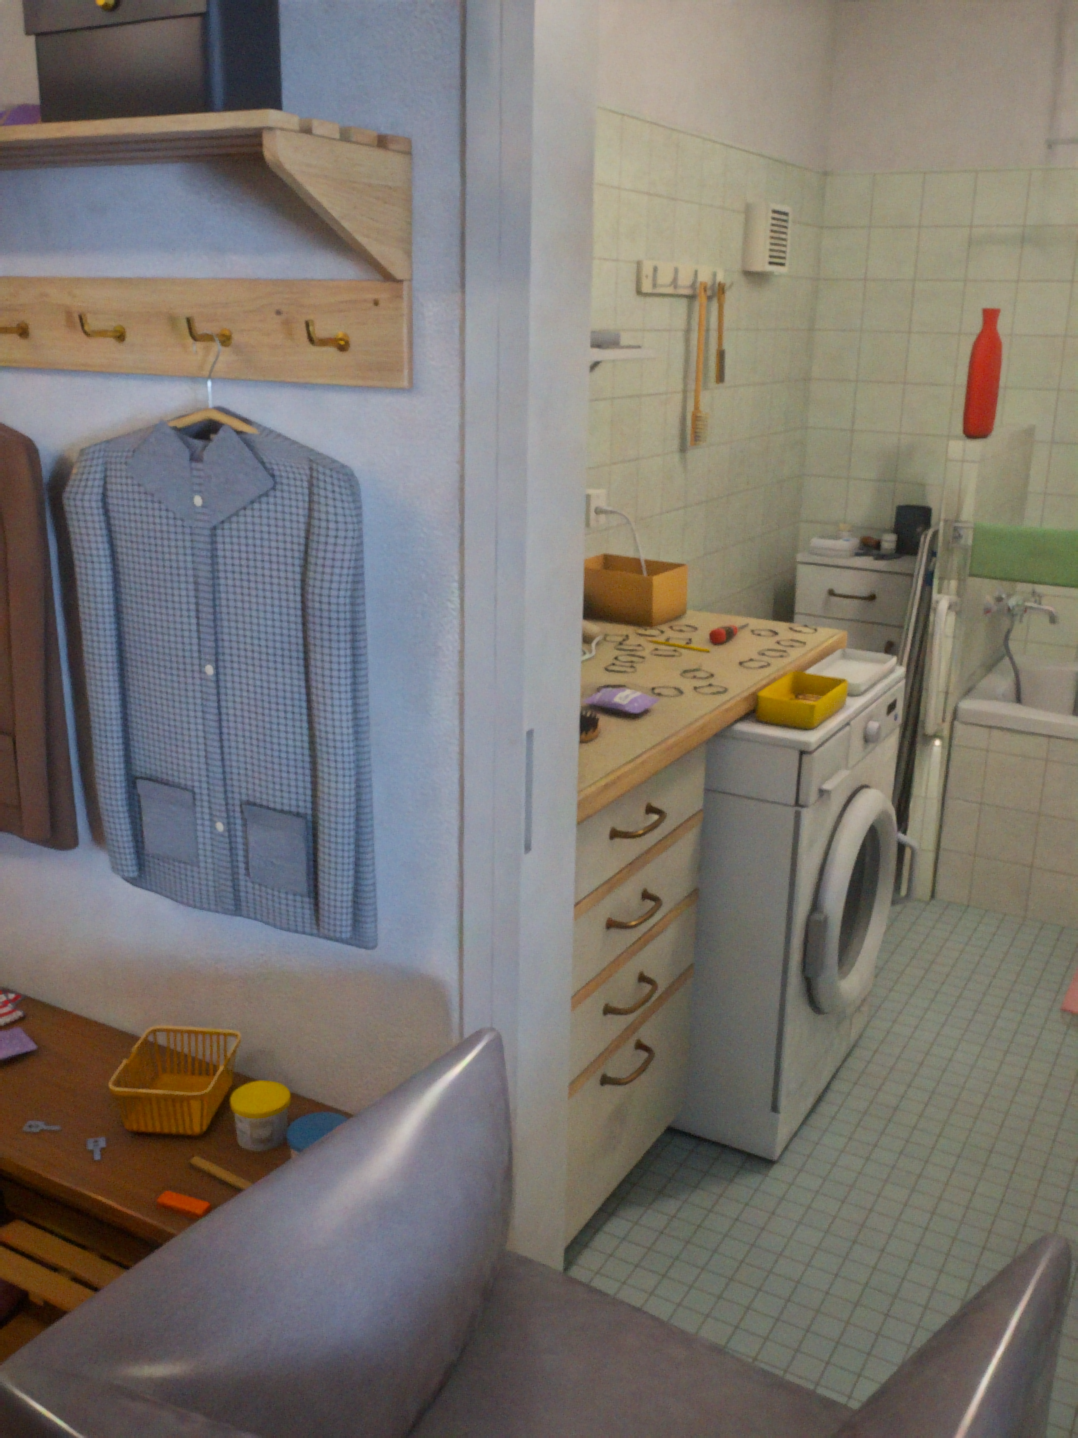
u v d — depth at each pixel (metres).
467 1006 1.759
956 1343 1.146
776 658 2.646
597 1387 1.372
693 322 3.433
